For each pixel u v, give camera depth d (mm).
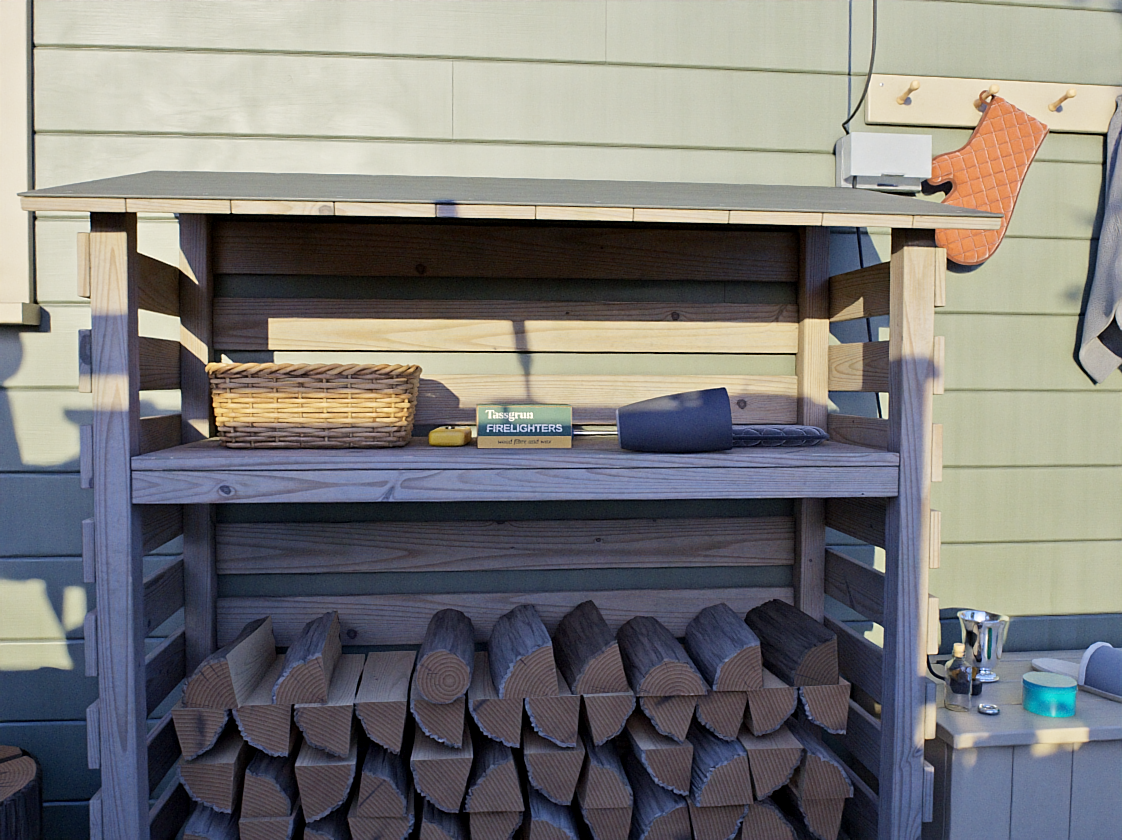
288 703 1314
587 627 1468
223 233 1568
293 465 1203
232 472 1197
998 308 1735
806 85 1680
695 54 1657
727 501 1699
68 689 1594
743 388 1671
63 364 1570
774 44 1671
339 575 1633
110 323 1170
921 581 1295
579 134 1642
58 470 1578
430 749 1367
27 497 1573
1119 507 1779
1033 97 1706
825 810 1404
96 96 1556
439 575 1651
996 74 1716
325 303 1590
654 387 1654
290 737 1339
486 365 1644
